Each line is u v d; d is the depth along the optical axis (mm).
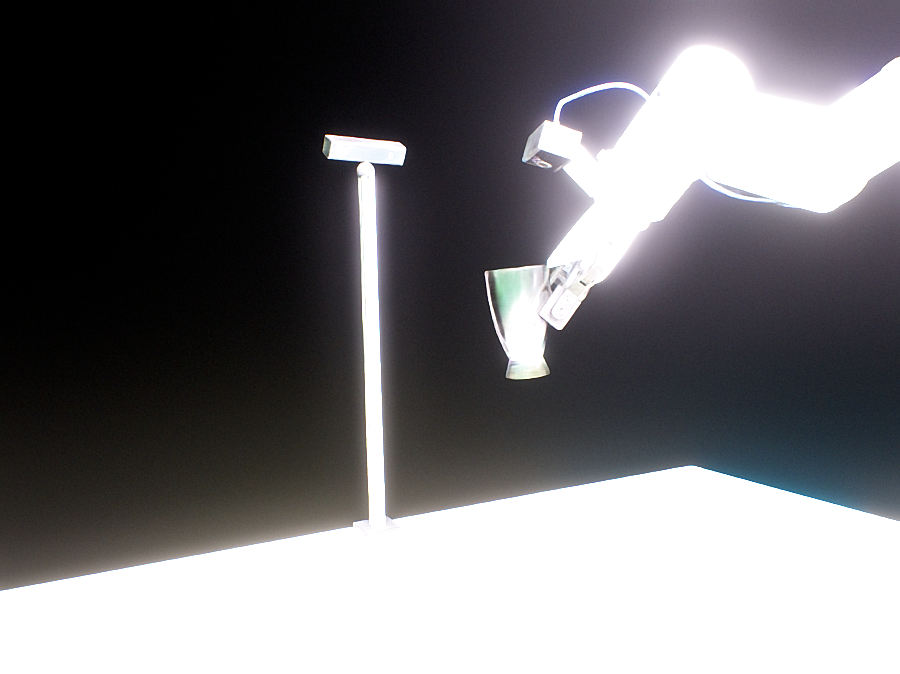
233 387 1145
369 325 1061
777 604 811
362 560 977
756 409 1749
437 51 1287
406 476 1301
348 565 960
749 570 910
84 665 712
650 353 1572
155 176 1074
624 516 1140
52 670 703
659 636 743
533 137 806
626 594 847
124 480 1075
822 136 689
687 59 813
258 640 755
